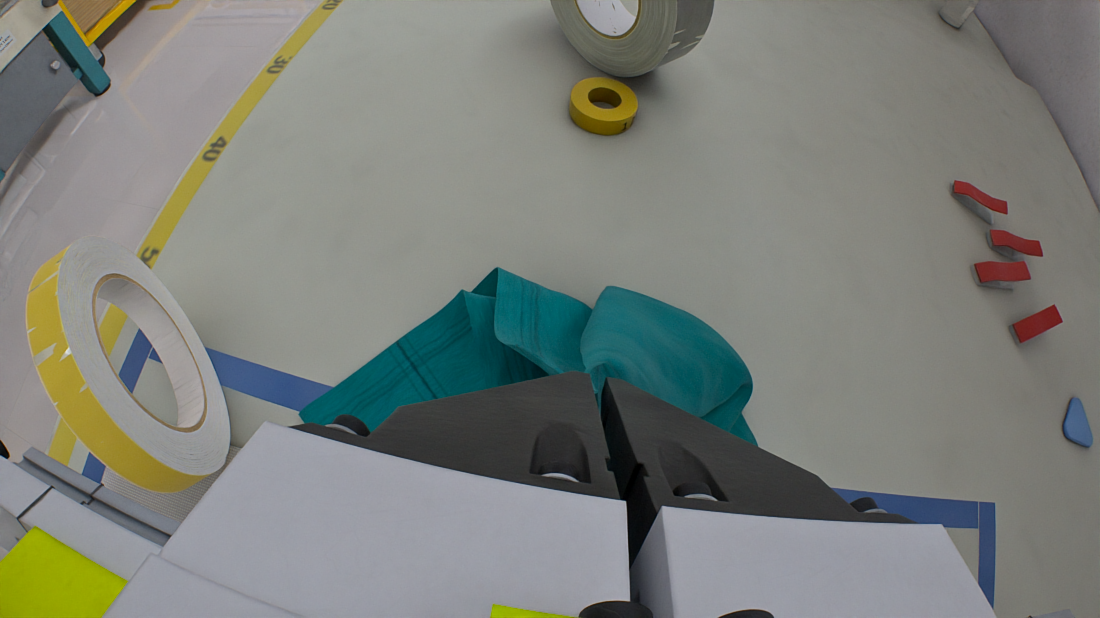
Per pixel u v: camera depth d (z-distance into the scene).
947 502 0.229
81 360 0.117
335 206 0.279
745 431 0.228
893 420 0.250
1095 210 0.381
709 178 0.313
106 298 0.169
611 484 0.056
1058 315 0.275
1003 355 0.277
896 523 0.053
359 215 0.277
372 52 0.345
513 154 0.306
